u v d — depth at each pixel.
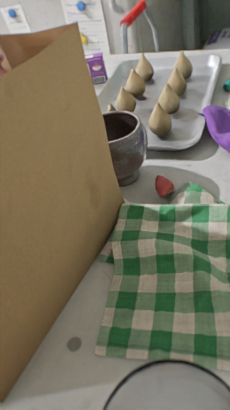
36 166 0.286
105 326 0.331
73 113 0.318
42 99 0.280
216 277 0.331
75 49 0.304
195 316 0.319
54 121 0.298
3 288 0.278
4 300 0.281
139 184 0.474
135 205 0.418
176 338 0.309
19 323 0.302
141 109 0.621
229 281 0.332
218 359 0.290
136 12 0.960
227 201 0.421
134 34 1.230
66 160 0.321
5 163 0.256
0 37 0.317
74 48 0.302
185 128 0.551
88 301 0.356
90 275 0.379
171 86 0.612
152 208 0.409
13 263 0.283
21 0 1.272
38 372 0.313
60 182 0.317
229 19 1.710
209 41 1.615
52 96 0.290
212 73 0.667
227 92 0.609
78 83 0.316
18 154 0.267
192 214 0.387
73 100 0.314
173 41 1.647
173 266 0.349
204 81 0.653
